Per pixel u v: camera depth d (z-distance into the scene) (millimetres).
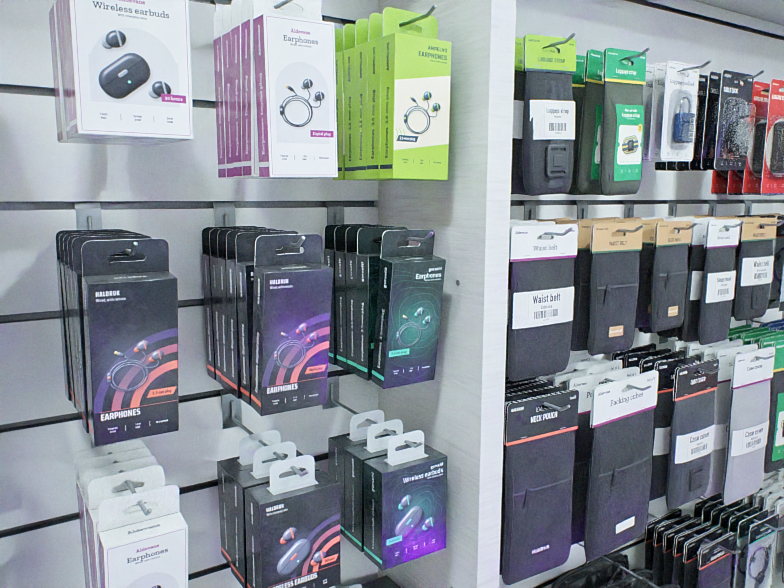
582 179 905
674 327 1030
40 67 669
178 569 617
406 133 689
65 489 733
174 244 765
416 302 735
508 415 864
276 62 606
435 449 787
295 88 619
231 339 699
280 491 674
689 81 979
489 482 783
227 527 739
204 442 815
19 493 708
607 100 871
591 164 904
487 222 730
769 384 1203
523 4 1007
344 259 791
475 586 797
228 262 690
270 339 633
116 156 719
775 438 1264
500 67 713
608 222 987
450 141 769
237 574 714
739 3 1251
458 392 794
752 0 1232
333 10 837
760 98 1136
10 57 654
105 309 546
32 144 674
